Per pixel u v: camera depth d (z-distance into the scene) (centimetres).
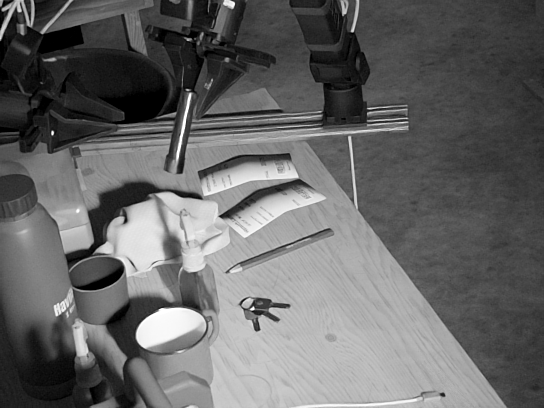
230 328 185.5
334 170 363.1
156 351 178.9
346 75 212.8
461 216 339.8
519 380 289.5
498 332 302.7
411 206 345.7
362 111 223.0
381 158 365.3
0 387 180.9
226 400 173.9
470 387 171.0
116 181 218.9
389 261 193.8
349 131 221.8
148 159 223.3
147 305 191.7
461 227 336.0
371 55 412.3
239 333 184.5
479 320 306.7
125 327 188.2
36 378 175.5
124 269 188.4
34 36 165.5
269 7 446.2
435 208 343.8
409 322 182.4
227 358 180.5
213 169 217.9
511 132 368.7
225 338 183.9
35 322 170.4
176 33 170.1
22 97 168.3
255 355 180.4
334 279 191.8
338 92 217.5
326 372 176.1
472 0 434.2
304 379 175.5
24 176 166.7
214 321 179.3
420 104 385.8
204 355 173.1
